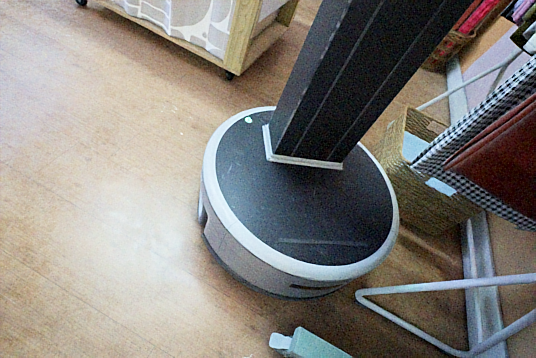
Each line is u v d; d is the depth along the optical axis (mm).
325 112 680
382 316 895
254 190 724
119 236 823
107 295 726
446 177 926
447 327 933
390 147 1132
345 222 742
